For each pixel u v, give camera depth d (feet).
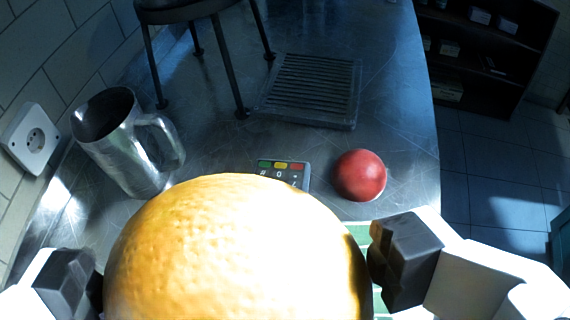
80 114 1.149
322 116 1.541
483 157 4.702
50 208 1.273
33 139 1.122
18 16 0.904
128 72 1.791
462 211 4.148
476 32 4.772
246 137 1.577
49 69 1.215
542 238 3.516
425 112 1.582
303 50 2.010
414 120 1.553
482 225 3.938
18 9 0.885
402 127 1.530
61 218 1.349
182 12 1.169
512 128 5.032
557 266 2.776
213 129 1.633
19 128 0.980
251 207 0.188
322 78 1.723
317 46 2.029
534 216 3.802
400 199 1.281
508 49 4.695
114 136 1.024
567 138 4.667
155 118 1.090
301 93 1.666
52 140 1.206
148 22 1.238
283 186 0.228
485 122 5.196
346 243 0.204
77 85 1.456
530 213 3.856
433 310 0.173
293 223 0.187
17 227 1.091
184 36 2.309
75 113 1.128
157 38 2.010
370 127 1.548
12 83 0.985
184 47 2.196
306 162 1.357
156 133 1.659
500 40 4.637
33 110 1.052
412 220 0.195
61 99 1.356
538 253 3.382
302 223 0.189
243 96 1.771
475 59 4.856
